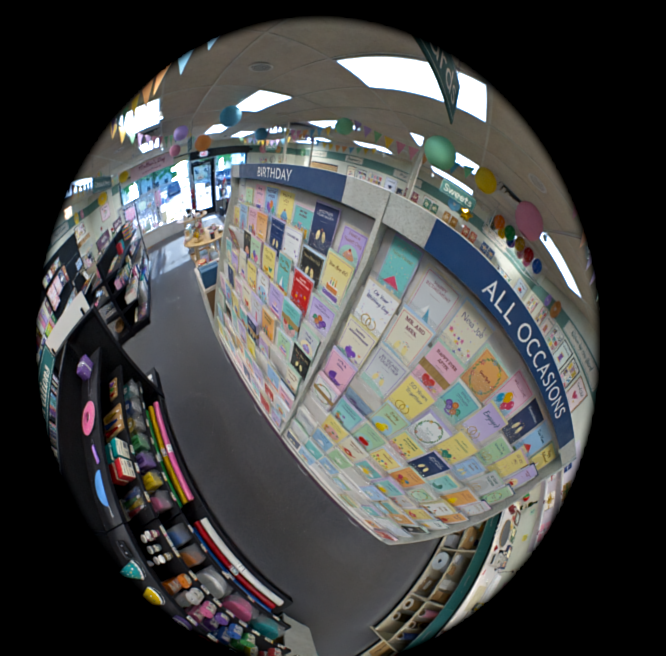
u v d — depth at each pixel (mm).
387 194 347
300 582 718
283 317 879
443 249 317
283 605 446
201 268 1233
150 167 1691
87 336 419
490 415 341
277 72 434
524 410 242
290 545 975
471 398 392
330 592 655
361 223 508
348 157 4476
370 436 688
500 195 1010
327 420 841
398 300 490
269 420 1274
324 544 1023
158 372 1594
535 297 1727
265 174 621
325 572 820
